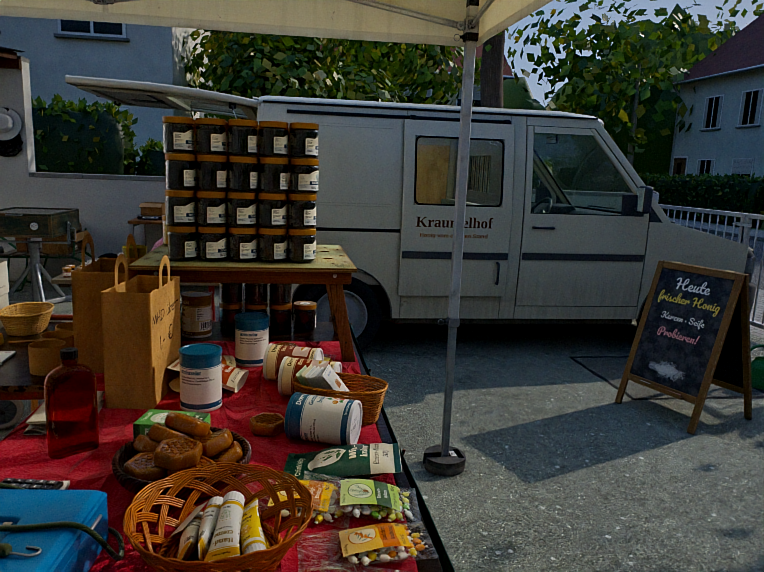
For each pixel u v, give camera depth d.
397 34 2.612
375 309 4.588
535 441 3.308
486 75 8.231
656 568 2.268
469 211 4.481
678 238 4.797
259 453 1.280
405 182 4.390
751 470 3.070
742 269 4.931
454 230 2.771
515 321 4.844
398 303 4.608
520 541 2.403
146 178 6.966
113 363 1.464
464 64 2.643
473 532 2.451
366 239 4.459
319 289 4.500
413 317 4.656
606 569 2.251
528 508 2.642
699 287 3.626
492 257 4.563
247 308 2.193
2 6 2.391
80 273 1.665
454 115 4.459
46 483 1.088
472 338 5.310
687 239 4.809
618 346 5.234
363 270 4.505
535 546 2.374
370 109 4.371
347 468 1.157
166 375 1.587
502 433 3.394
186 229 1.744
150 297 1.438
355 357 1.950
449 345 2.858
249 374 1.757
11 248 6.913
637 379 3.782
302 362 1.570
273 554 0.836
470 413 3.658
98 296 1.685
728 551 2.390
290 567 0.920
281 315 2.205
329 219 4.394
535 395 3.997
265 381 1.705
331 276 1.825
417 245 4.473
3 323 2.037
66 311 5.702
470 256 4.538
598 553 2.345
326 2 2.550
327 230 4.404
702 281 3.618
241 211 1.748
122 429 1.368
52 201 6.881
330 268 1.742
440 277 4.552
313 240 1.815
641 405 3.893
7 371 1.711
